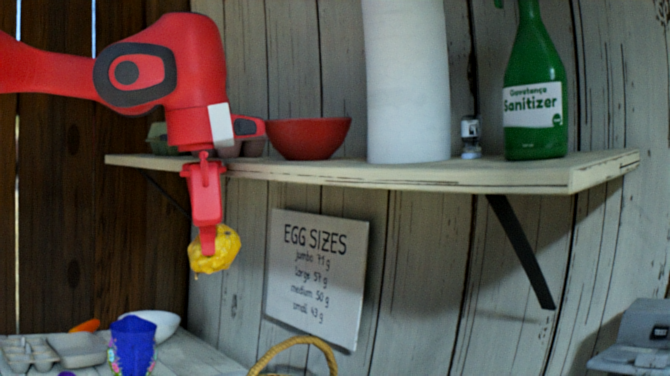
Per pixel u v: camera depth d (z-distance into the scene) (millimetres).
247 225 1289
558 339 447
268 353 749
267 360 743
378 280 841
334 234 936
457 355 627
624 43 409
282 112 1181
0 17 1635
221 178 1429
